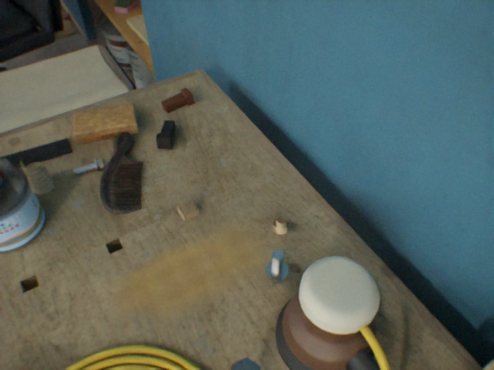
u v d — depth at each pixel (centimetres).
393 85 54.7
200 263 61.5
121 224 65.9
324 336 47.0
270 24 74.0
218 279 59.8
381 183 65.0
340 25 58.8
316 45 65.2
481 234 52.0
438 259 60.7
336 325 42.5
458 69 45.6
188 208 66.2
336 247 63.4
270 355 53.0
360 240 64.2
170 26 118.6
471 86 45.1
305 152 81.4
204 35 100.7
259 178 72.4
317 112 72.3
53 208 67.8
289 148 86.4
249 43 83.2
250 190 70.6
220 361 52.4
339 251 63.0
